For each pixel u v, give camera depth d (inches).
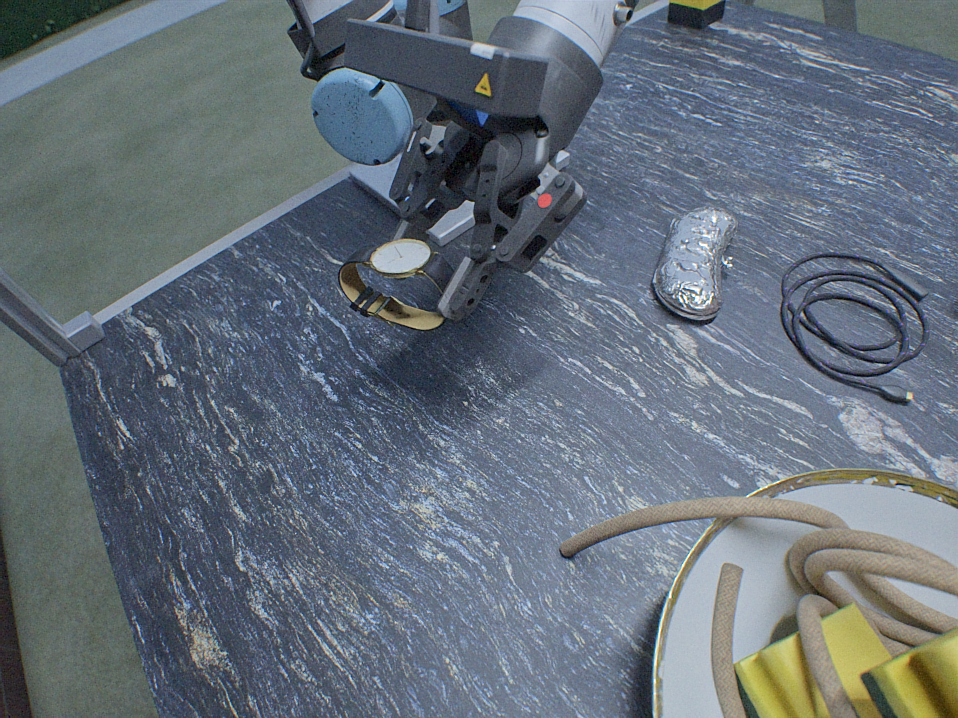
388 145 17.25
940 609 10.43
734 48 29.81
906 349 15.46
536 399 17.03
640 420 15.96
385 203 24.82
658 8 35.26
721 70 28.36
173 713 12.79
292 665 13.16
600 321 18.59
